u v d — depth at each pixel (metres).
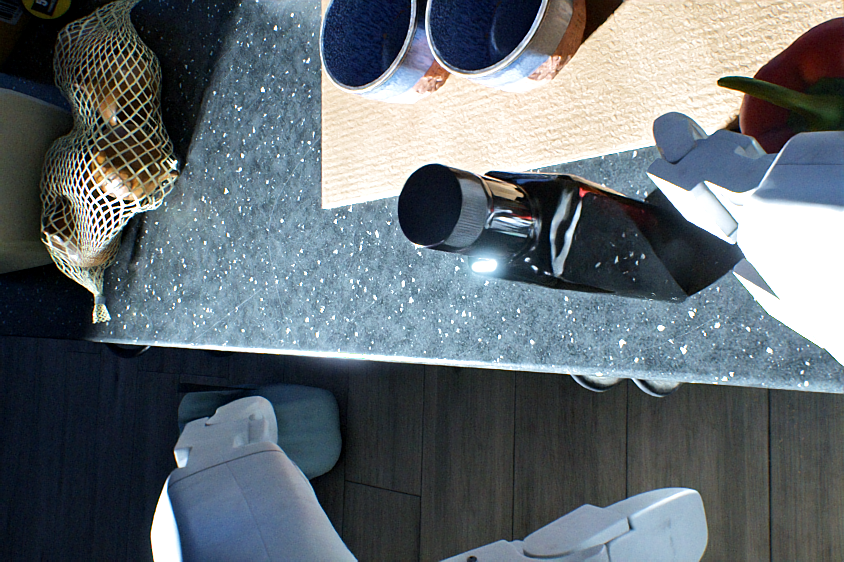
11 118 0.808
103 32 0.752
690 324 0.416
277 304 0.642
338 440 1.806
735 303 0.402
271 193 0.657
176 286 0.741
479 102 0.515
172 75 0.772
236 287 0.680
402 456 1.724
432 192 0.270
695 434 1.307
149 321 0.768
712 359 0.408
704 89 0.417
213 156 0.717
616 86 0.450
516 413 1.538
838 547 1.162
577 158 0.464
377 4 0.532
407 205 0.277
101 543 2.528
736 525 1.255
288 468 0.186
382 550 1.742
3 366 3.110
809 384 0.378
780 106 0.321
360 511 1.795
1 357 3.129
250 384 1.917
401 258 0.555
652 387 0.562
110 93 0.723
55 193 0.774
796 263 0.210
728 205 0.243
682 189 0.250
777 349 0.388
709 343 0.409
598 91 0.458
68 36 0.763
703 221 0.263
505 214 0.282
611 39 0.455
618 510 0.191
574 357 0.460
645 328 0.433
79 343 2.725
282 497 0.171
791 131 0.334
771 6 0.398
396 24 0.548
